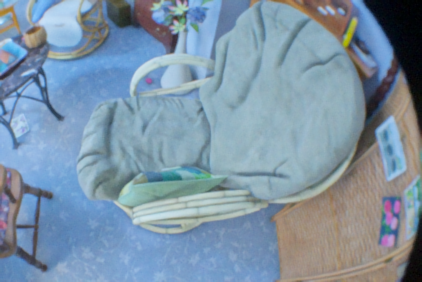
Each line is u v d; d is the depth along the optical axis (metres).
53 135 1.714
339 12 0.549
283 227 1.286
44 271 1.304
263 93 0.848
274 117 0.811
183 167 0.947
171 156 1.073
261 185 0.772
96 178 0.941
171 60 1.075
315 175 0.586
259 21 0.784
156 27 1.881
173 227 1.452
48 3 1.686
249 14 0.815
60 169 1.603
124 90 1.882
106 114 1.108
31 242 1.398
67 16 1.638
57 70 2.005
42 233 1.425
